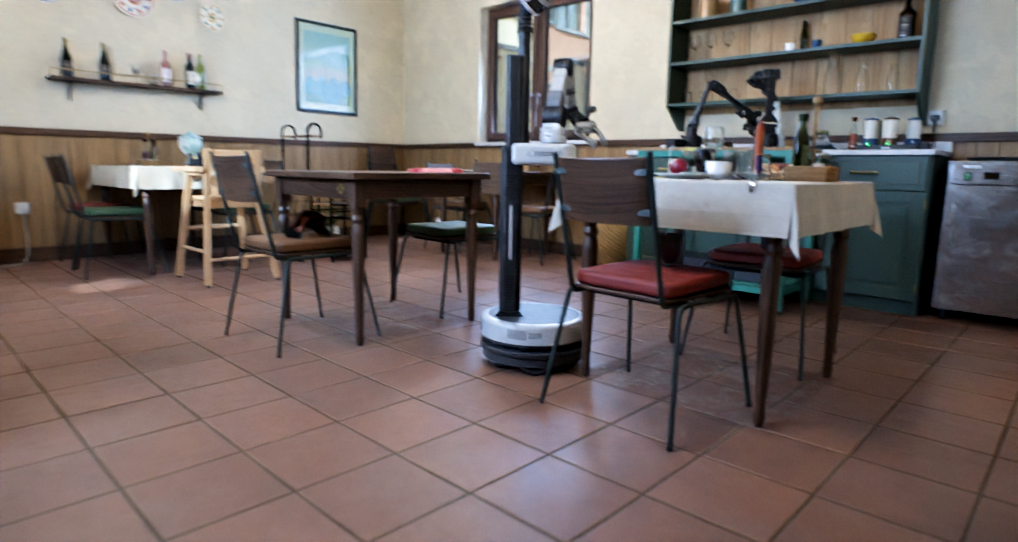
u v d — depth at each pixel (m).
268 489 1.505
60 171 4.146
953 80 3.613
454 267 4.925
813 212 1.831
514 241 2.431
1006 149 3.478
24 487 1.485
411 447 1.753
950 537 1.349
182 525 1.345
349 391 2.174
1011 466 1.687
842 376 2.422
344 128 6.668
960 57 3.579
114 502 1.429
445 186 2.965
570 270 1.984
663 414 2.020
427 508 1.437
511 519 1.396
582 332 2.354
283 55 6.083
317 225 2.879
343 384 2.243
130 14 5.074
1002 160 3.169
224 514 1.392
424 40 6.840
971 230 3.256
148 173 4.215
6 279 4.086
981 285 3.249
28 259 4.789
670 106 4.595
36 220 4.808
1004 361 2.655
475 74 6.343
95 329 2.904
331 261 5.057
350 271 4.648
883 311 3.588
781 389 2.267
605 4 5.197
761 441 1.824
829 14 4.020
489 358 2.451
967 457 1.738
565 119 2.405
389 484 1.542
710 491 1.532
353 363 2.485
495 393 2.185
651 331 3.067
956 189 3.283
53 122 4.812
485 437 1.825
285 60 6.104
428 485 1.542
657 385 2.295
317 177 2.728
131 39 5.127
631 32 5.054
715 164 2.114
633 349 2.754
